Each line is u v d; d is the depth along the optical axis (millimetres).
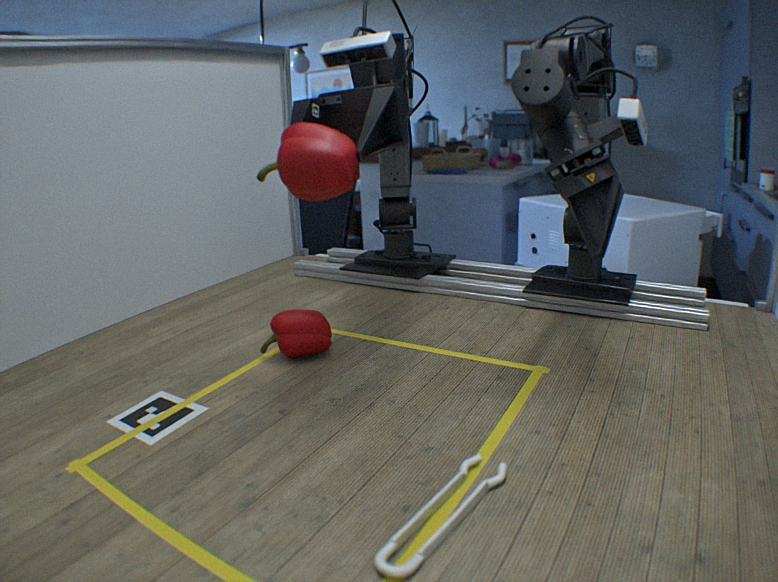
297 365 740
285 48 1206
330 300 1013
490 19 4019
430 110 4543
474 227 2574
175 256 1045
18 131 694
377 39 567
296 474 499
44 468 485
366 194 2785
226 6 4247
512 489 463
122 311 943
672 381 631
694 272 1951
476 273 1108
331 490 474
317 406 628
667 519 396
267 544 404
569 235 892
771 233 1743
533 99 527
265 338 841
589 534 394
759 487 410
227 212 1158
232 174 1154
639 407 580
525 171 2755
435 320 888
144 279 982
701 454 476
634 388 624
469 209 2558
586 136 572
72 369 734
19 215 724
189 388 678
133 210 936
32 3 2961
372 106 536
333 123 607
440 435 558
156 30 4719
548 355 735
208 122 1066
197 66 1008
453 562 380
